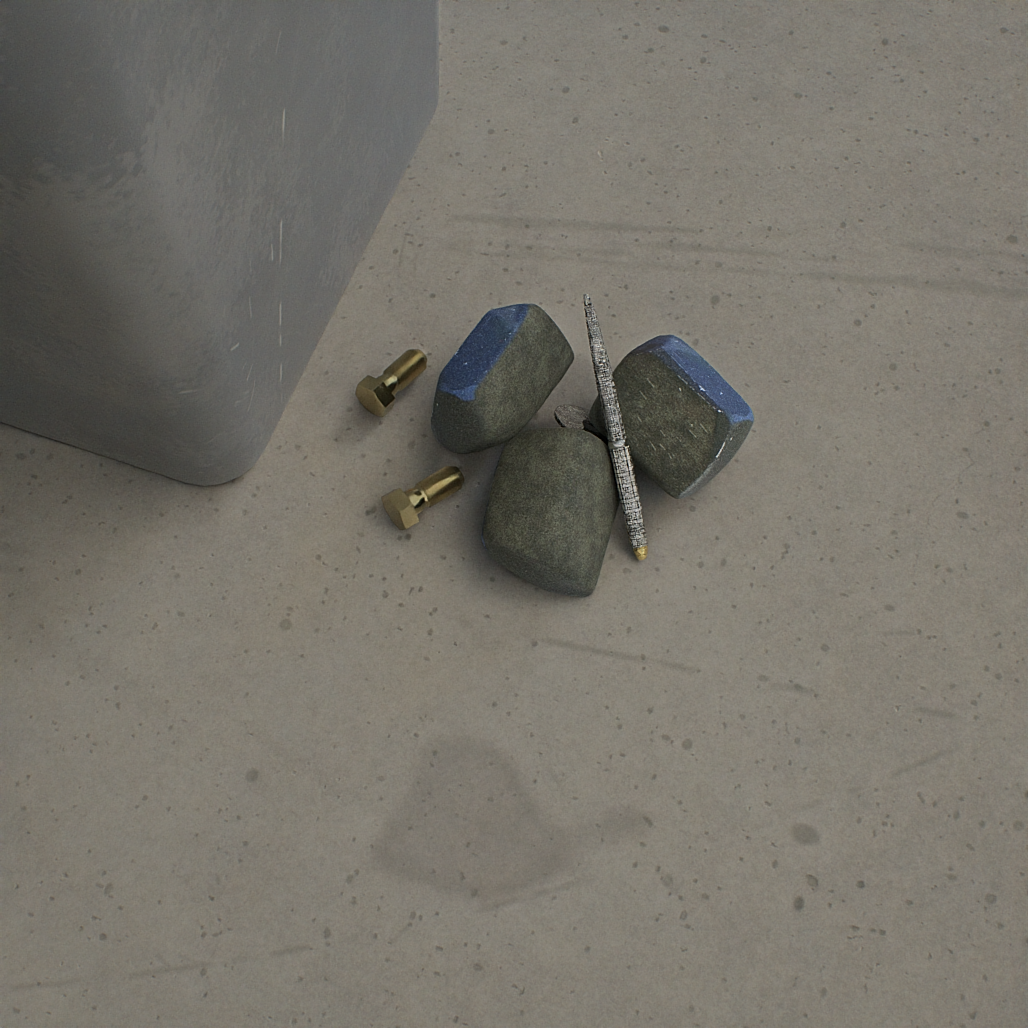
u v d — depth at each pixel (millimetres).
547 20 785
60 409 609
